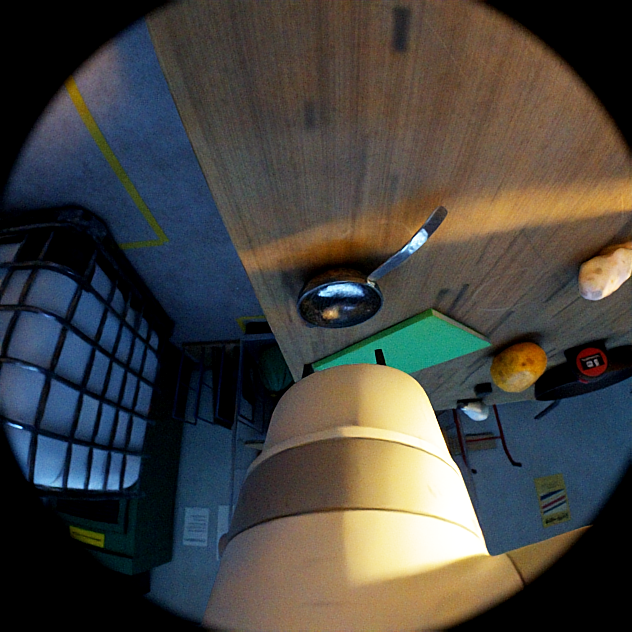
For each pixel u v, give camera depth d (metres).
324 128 0.164
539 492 2.267
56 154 0.997
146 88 0.858
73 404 1.136
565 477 2.304
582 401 2.621
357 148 0.176
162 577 2.052
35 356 0.961
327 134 0.167
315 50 0.129
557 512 2.165
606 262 0.257
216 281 1.807
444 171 0.192
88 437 1.215
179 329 2.336
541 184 0.201
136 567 1.663
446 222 0.233
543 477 2.323
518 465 1.975
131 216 1.320
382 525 0.059
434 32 0.122
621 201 0.211
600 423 2.499
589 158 0.179
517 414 2.612
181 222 1.380
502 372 0.467
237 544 0.067
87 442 1.161
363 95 0.149
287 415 0.119
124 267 1.633
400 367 0.514
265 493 0.074
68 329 1.109
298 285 0.299
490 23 0.115
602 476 2.256
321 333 0.401
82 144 0.986
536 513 2.188
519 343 0.460
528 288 0.327
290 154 0.177
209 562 2.130
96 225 1.277
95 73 0.777
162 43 0.118
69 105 0.846
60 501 1.809
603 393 2.638
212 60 0.129
